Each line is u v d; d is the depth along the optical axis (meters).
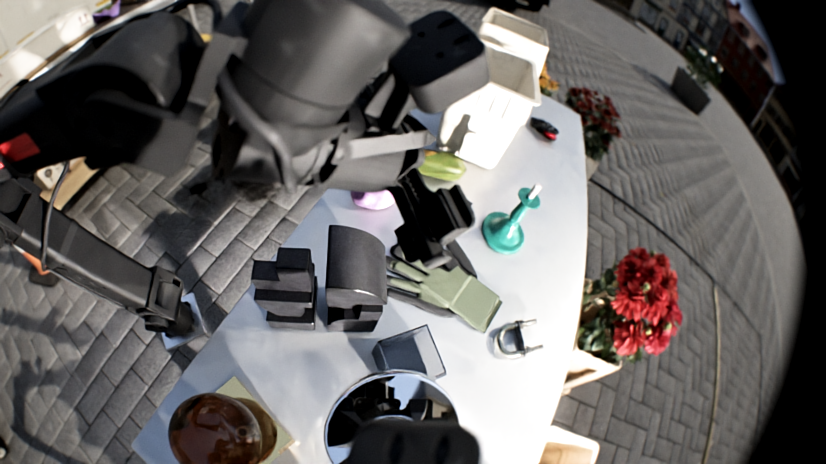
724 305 0.822
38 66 0.656
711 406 0.516
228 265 1.125
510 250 0.546
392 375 0.235
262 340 0.474
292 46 0.092
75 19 0.684
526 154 0.713
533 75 0.534
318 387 0.434
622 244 1.141
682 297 0.929
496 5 3.359
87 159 0.129
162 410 0.401
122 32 0.101
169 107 0.111
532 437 0.361
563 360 0.428
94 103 0.092
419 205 0.195
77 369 0.863
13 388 0.754
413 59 0.135
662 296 0.396
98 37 0.111
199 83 0.108
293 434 0.393
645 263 0.472
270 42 0.093
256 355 0.461
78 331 0.948
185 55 0.121
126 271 0.323
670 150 1.694
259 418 0.401
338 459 0.219
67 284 1.060
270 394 0.427
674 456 0.480
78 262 0.259
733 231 1.155
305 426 0.401
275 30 0.090
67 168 0.205
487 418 0.391
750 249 1.012
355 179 0.178
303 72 0.100
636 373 0.785
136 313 0.367
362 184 0.186
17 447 0.605
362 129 0.163
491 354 0.450
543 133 0.757
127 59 0.091
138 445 0.362
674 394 0.668
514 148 0.723
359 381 0.239
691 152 1.768
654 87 2.678
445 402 0.223
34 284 1.048
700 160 1.717
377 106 0.164
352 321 0.429
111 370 0.883
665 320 0.397
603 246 1.138
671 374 0.728
